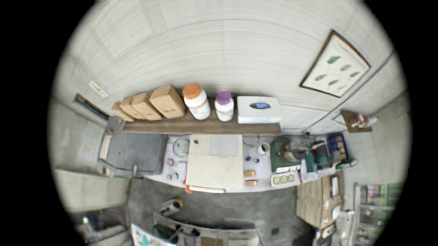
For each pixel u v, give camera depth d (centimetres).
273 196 157.5
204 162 66.8
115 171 37.0
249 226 133.0
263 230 126.2
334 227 50.0
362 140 58.2
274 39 22.9
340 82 28.9
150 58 26.6
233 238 104.6
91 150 69.3
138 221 114.6
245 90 49.3
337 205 67.5
